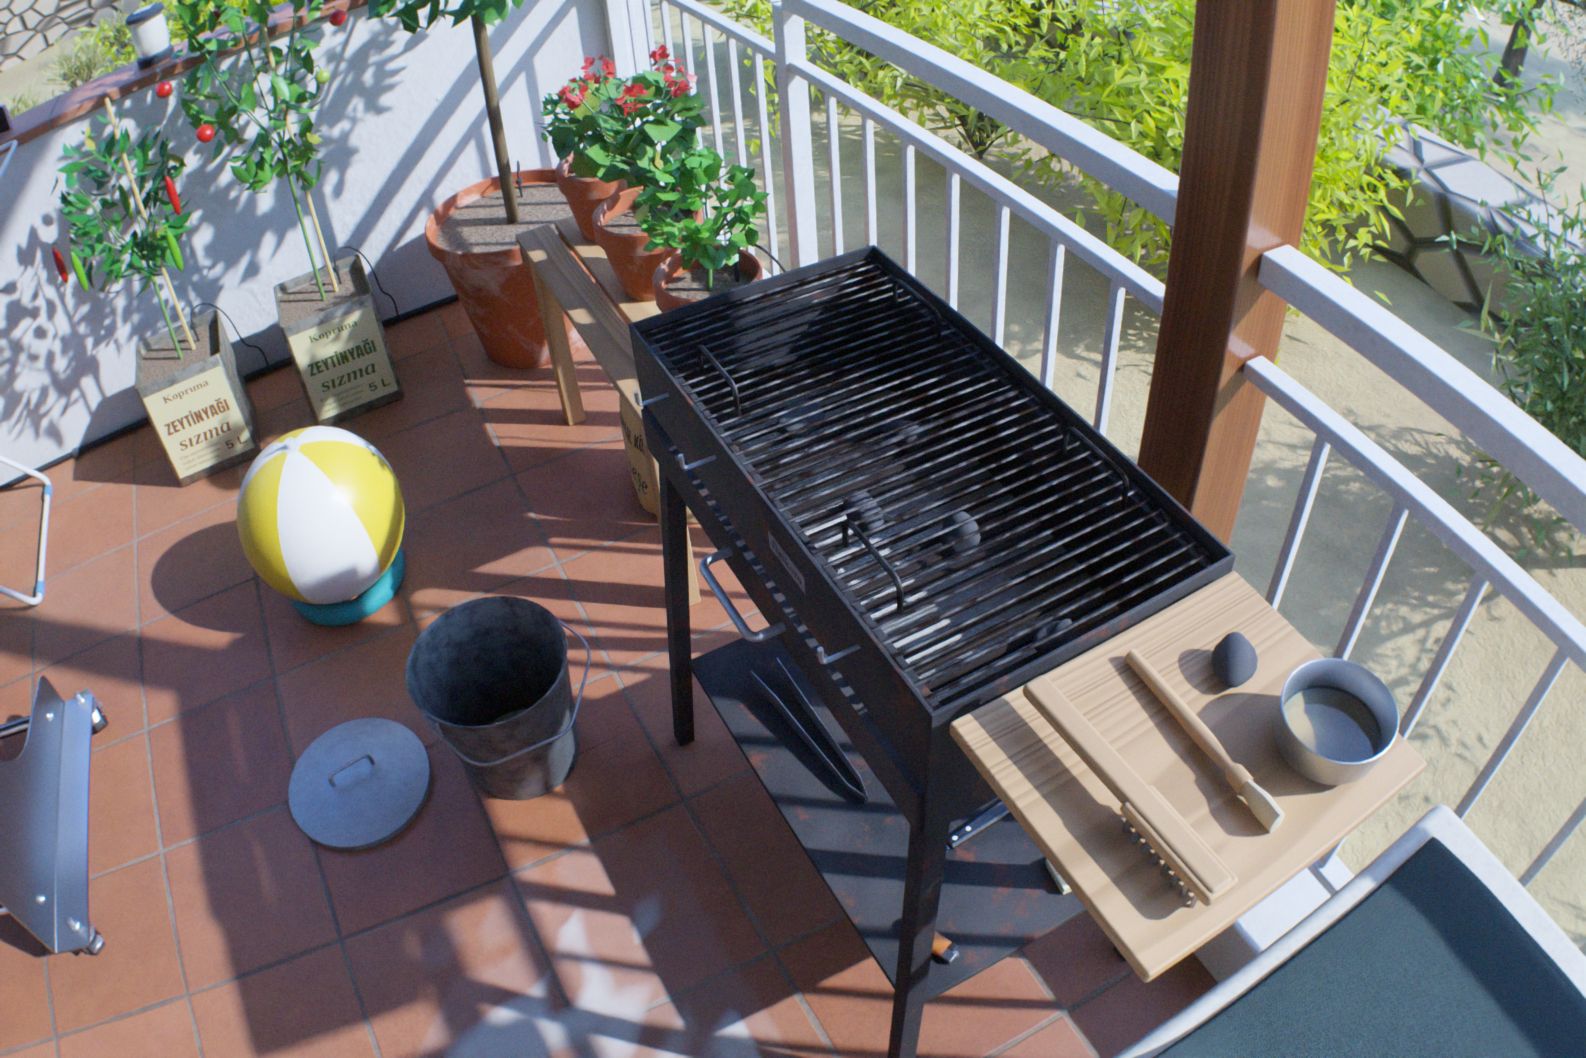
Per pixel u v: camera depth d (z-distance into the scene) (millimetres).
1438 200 2558
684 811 1683
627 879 1596
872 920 1306
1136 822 712
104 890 1556
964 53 2981
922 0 3063
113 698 1881
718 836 1647
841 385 1386
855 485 1172
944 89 1389
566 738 1680
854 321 1387
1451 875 735
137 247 2108
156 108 2123
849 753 1497
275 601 2063
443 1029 1409
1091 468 1078
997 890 1324
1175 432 1189
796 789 1459
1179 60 2357
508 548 2138
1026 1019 1388
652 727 1807
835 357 1350
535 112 2643
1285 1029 669
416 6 1985
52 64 5063
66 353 2334
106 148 1989
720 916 1544
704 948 1506
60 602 2089
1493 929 690
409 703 1863
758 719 1548
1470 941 688
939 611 1101
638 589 2039
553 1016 1428
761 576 1097
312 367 2361
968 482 1240
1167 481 1234
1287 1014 678
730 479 1081
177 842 1639
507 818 1683
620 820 1675
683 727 1740
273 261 2520
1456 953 685
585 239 2110
